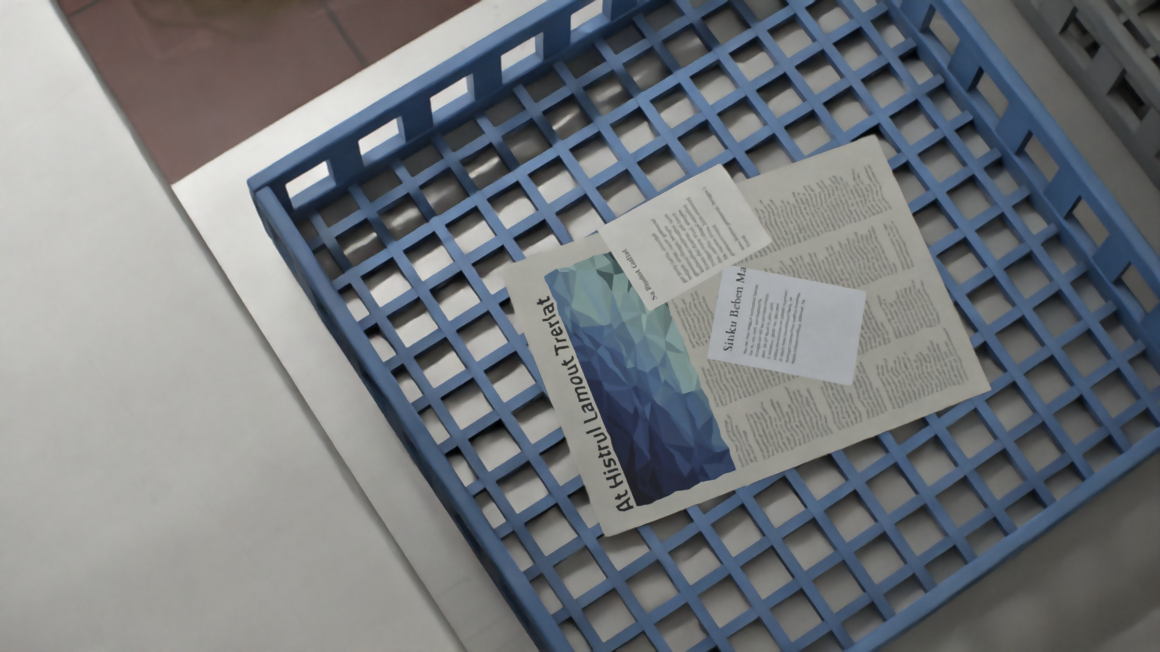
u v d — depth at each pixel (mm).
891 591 1340
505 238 1399
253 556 854
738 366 1372
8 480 862
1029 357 1378
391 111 1338
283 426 872
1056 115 1450
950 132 1429
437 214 1419
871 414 1363
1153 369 1391
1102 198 1322
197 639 843
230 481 864
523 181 1412
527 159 1432
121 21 2398
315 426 873
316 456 868
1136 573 1345
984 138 1436
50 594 847
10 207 902
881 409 1364
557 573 1341
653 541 1335
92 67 925
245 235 1412
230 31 2394
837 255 1398
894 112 1433
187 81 2374
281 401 875
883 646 1258
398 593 850
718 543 1335
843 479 1364
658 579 1341
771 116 1430
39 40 928
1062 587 1342
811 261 1396
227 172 1427
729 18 1469
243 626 845
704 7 1457
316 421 875
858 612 1336
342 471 866
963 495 1361
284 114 2362
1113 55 1380
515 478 1361
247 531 857
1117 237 1328
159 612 846
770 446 1355
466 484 1359
